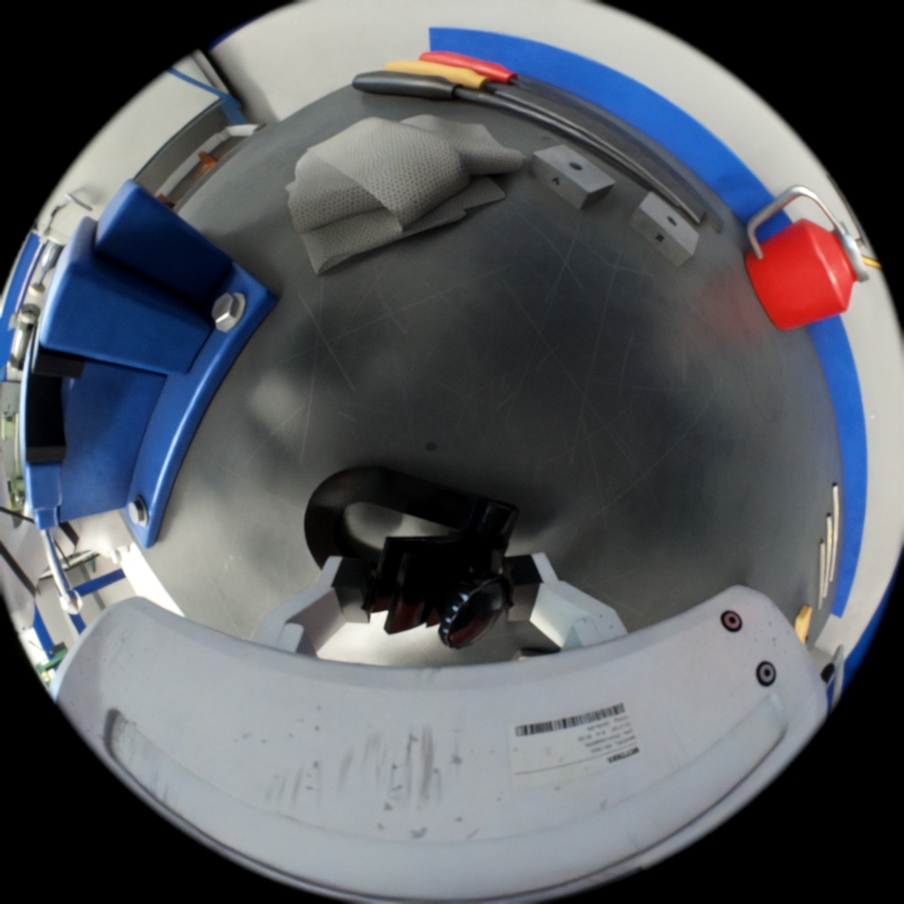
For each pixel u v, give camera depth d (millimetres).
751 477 113
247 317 103
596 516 115
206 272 88
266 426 116
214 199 113
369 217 109
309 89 193
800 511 112
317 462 116
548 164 96
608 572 115
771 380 110
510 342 114
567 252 112
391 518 116
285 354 115
